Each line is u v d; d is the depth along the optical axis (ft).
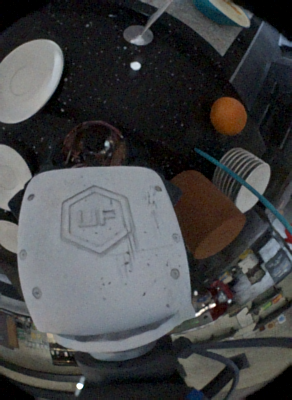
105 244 0.199
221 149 0.739
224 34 0.208
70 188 0.245
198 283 4.287
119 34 0.243
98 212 0.233
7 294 4.037
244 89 2.825
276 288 2.840
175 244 0.234
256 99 2.715
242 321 3.394
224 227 0.503
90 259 0.181
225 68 0.390
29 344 4.449
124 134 0.561
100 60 0.319
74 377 3.038
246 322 3.201
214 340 3.610
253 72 2.242
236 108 0.418
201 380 2.389
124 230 0.221
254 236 3.101
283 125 1.979
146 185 0.296
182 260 0.221
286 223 0.256
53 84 0.298
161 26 0.224
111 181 0.278
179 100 0.507
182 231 0.655
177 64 0.382
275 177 2.375
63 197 0.230
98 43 0.257
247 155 0.624
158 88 0.455
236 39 0.213
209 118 0.591
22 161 0.427
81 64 0.308
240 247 3.462
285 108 1.756
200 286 4.499
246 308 3.595
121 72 0.378
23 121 0.368
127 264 0.190
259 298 3.321
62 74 0.311
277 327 1.720
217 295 4.116
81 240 0.194
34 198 0.216
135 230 0.227
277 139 2.249
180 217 0.661
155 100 0.490
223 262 3.817
